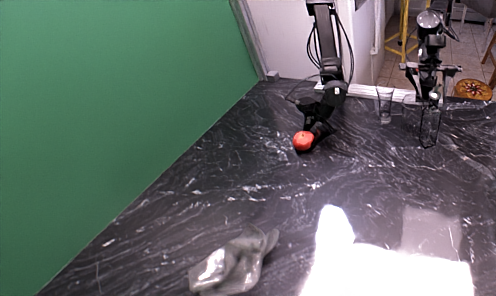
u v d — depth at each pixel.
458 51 2.817
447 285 0.463
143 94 0.585
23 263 0.422
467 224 0.556
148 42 0.585
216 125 0.798
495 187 0.634
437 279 0.470
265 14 1.314
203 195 0.600
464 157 0.712
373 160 0.696
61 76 0.446
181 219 0.552
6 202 0.397
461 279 0.471
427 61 0.598
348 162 0.689
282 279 0.465
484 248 0.516
